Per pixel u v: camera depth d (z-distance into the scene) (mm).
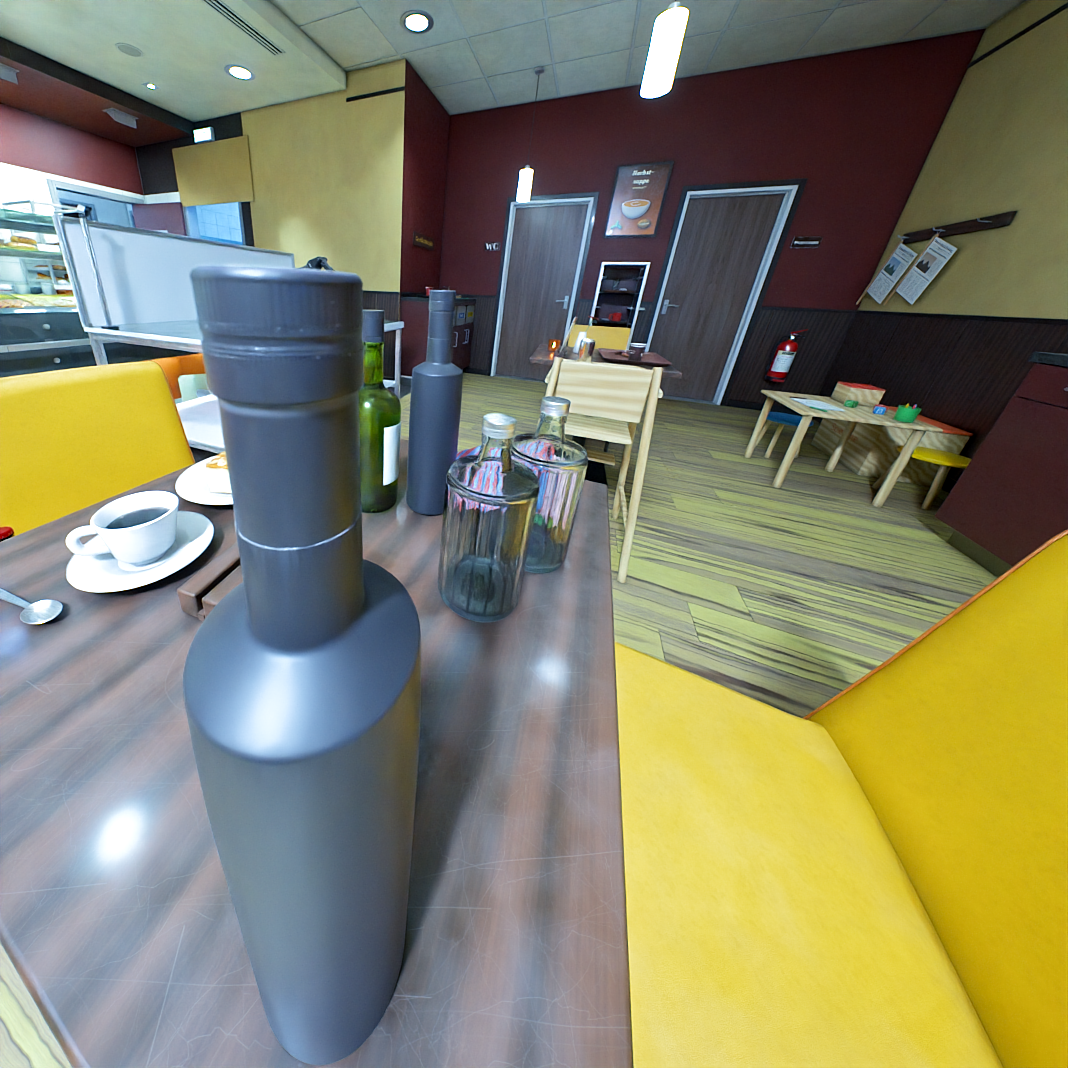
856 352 3278
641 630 1244
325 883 100
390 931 138
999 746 387
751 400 3908
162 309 2474
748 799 465
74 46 3080
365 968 132
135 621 356
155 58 3201
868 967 349
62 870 205
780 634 1249
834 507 2060
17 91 3597
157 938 185
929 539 1804
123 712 281
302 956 114
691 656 1159
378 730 91
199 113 4206
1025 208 2181
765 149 3314
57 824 222
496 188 4322
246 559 88
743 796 467
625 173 3765
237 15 2644
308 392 71
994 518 1538
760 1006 328
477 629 362
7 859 208
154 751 258
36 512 763
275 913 104
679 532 1781
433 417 485
